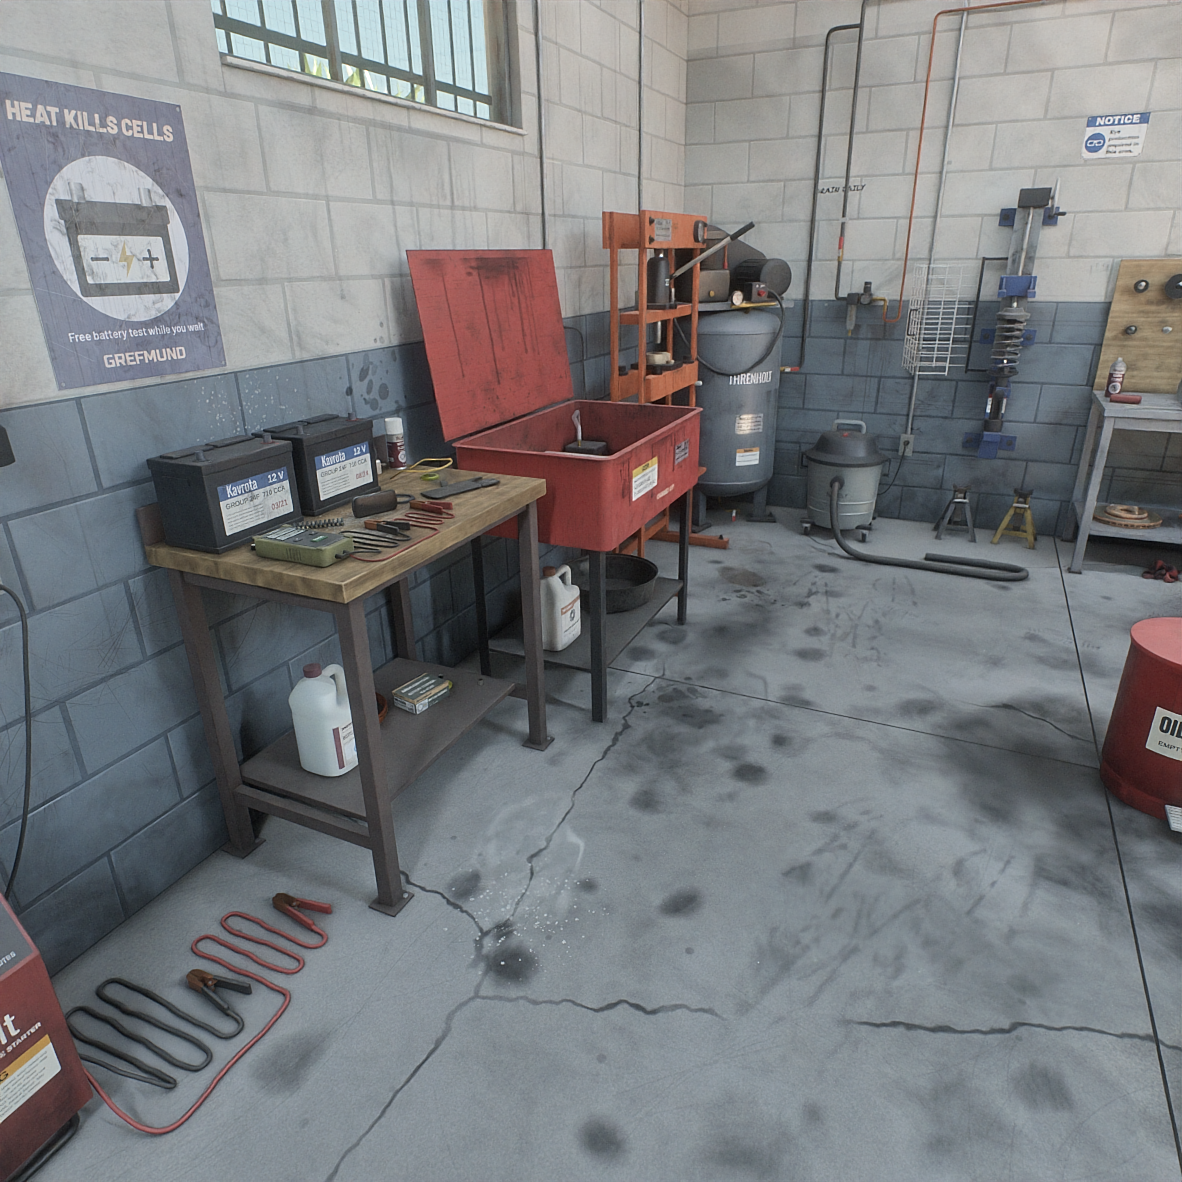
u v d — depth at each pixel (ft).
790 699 9.318
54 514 5.368
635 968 5.844
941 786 7.767
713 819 7.367
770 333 13.696
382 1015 5.514
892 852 6.927
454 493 7.093
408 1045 5.301
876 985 5.677
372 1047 5.292
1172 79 11.639
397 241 8.053
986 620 11.213
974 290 13.614
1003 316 12.770
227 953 6.028
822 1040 5.288
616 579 11.104
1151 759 7.174
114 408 5.637
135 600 6.004
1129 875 6.630
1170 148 11.916
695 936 6.109
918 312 14.086
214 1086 5.046
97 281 5.386
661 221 10.799
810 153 13.931
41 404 5.195
